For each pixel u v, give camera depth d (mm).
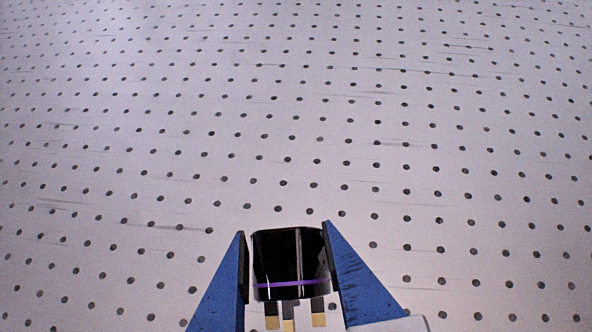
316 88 436
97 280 320
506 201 336
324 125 403
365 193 353
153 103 443
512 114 395
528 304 281
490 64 442
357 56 464
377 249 320
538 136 375
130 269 325
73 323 299
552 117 389
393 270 309
